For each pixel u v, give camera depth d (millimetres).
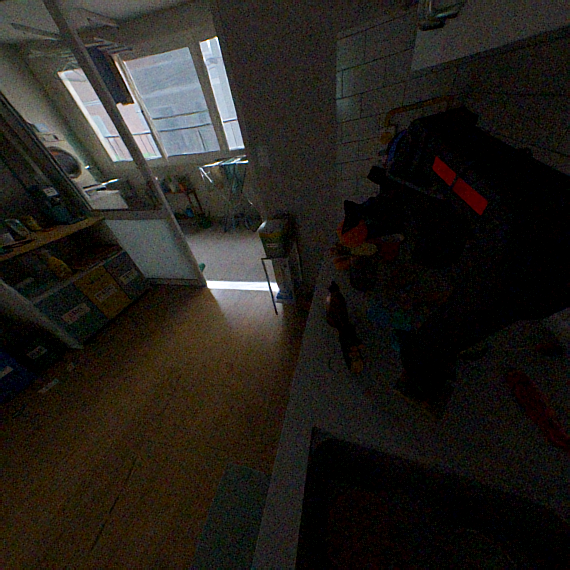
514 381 527
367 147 1400
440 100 1191
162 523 1140
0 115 1971
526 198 222
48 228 2047
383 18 1128
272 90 1368
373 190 1528
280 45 1260
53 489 1340
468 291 268
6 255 1703
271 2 1193
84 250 2335
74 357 2061
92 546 1142
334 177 1546
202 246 3493
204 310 2264
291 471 463
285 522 417
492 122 934
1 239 1896
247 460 1244
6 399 1818
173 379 1703
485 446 458
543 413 480
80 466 1393
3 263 1984
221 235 3726
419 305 738
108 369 1889
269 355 1716
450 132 330
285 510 427
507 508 469
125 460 1363
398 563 494
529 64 783
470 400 516
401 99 1254
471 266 259
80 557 1128
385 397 538
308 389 577
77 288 2049
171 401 1573
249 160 1613
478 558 494
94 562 1106
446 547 474
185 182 3963
